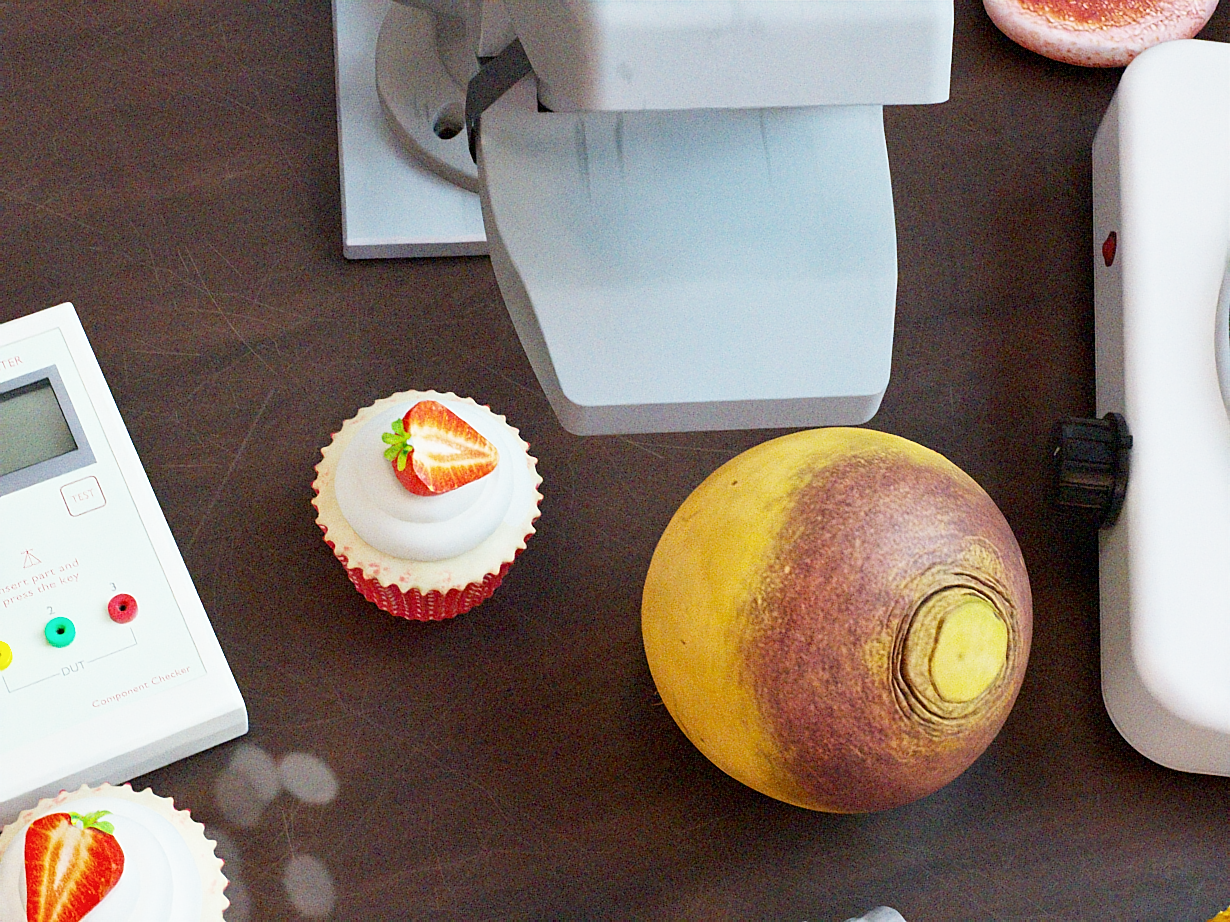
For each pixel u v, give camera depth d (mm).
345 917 677
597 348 432
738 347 435
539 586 732
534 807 698
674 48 373
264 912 676
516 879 687
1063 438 716
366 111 797
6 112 799
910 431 771
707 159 466
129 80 810
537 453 755
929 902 695
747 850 697
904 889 696
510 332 775
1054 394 782
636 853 694
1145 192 758
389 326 772
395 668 715
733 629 631
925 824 706
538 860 690
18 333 729
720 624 633
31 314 763
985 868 701
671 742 711
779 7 374
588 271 442
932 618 624
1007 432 774
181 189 791
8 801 662
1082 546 756
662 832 698
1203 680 677
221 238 783
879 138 473
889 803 656
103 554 696
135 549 698
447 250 781
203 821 687
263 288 775
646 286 440
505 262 450
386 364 765
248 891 678
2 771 662
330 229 788
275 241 784
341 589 726
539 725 710
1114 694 705
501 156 462
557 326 434
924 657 624
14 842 626
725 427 439
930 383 780
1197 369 727
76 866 603
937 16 377
